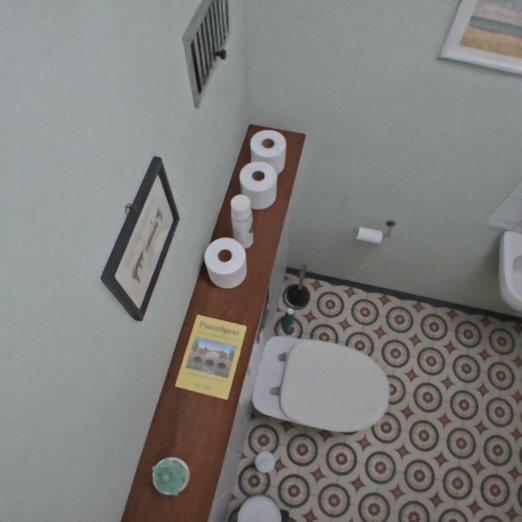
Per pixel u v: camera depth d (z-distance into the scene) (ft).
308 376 5.854
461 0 3.016
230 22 3.270
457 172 4.729
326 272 7.816
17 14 1.159
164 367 3.562
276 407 5.837
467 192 4.979
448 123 4.152
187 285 3.749
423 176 4.936
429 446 6.822
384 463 6.725
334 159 5.065
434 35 3.372
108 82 1.758
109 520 2.903
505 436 6.851
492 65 3.408
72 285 1.838
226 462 4.242
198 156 3.255
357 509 6.433
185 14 2.376
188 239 3.478
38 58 1.302
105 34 1.643
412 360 7.454
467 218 5.415
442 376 7.321
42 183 1.481
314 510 6.439
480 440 6.838
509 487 6.495
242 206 3.594
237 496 6.541
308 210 6.167
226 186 4.432
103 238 2.035
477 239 5.764
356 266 7.331
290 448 6.852
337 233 6.532
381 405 5.683
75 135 1.615
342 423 5.589
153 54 2.107
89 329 2.082
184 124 2.794
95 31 1.570
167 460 3.113
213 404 3.533
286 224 5.473
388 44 3.561
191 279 3.841
